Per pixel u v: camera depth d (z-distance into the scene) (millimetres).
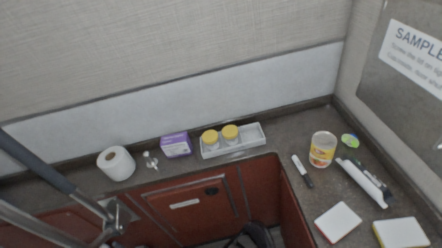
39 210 819
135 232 1117
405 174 621
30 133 789
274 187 1043
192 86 777
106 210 832
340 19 702
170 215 1012
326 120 878
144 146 919
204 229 1242
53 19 562
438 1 420
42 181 909
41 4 535
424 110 499
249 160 832
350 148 766
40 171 599
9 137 525
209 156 838
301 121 897
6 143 519
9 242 963
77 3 548
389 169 670
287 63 780
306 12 668
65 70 658
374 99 658
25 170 914
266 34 695
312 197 667
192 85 774
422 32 457
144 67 698
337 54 790
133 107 793
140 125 856
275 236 1394
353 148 764
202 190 909
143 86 740
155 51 669
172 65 711
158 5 585
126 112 802
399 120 581
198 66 730
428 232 548
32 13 544
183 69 728
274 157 872
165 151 845
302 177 721
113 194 830
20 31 566
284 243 1240
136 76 714
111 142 889
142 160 896
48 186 883
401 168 640
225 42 689
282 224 1134
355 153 749
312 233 598
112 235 849
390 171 667
